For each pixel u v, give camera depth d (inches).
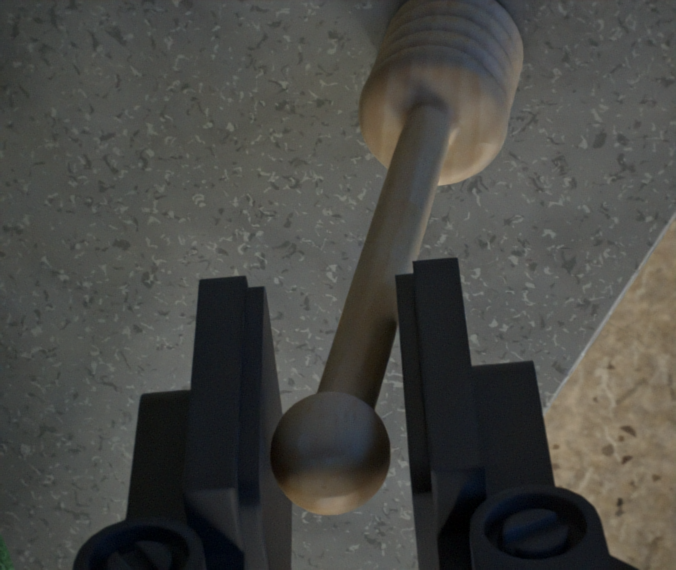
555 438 55.29
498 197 11.84
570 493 7.24
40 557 13.79
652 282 52.41
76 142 12.15
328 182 11.99
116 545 7.32
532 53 11.36
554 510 7.28
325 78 11.66
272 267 12.34
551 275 12.04
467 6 10.97
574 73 11.38
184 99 11.88
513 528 7.13
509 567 6.93
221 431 7.59
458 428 7.47
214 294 8.41
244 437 7.62
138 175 12.19
